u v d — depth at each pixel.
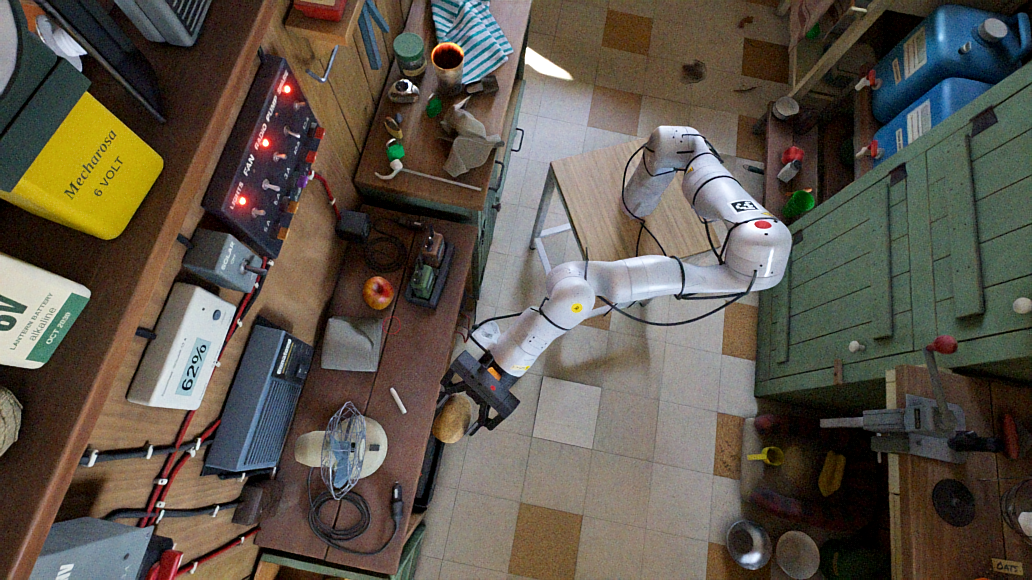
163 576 0.618
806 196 1.921
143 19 0.417
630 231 1.394
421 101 1.249
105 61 0.351
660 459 1.857
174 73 0.440
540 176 2.175
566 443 1.855
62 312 0.357
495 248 2.065
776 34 2.481
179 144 0.420
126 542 0.503
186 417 0.683
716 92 2.358
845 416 1.943
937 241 1.239
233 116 0.653
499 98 1.265
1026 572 0.988
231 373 0.782
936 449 1.045
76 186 0.342
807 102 2.182
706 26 2.470
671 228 1.404
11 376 0.359
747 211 0.826
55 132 0.316
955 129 1.255
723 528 1.799
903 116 1.636
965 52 1.512
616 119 2.282
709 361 1.976
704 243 1.396
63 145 0.324
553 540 1.757
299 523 1.012
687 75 2.376
